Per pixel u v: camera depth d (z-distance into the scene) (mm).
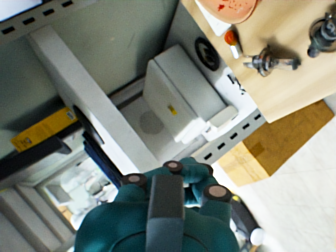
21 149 991
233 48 509
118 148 624
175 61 1113
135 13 898
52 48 579
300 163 2147
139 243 137
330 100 1540
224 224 175
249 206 3670
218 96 1151
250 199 3477
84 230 148
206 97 1133
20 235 1242
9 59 698
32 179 1954
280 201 2850
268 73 464
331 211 2240
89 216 151
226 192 238
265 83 532
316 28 351
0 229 1114
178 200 132
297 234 3048
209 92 1140
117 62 1145
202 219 165
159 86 1156
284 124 1474
